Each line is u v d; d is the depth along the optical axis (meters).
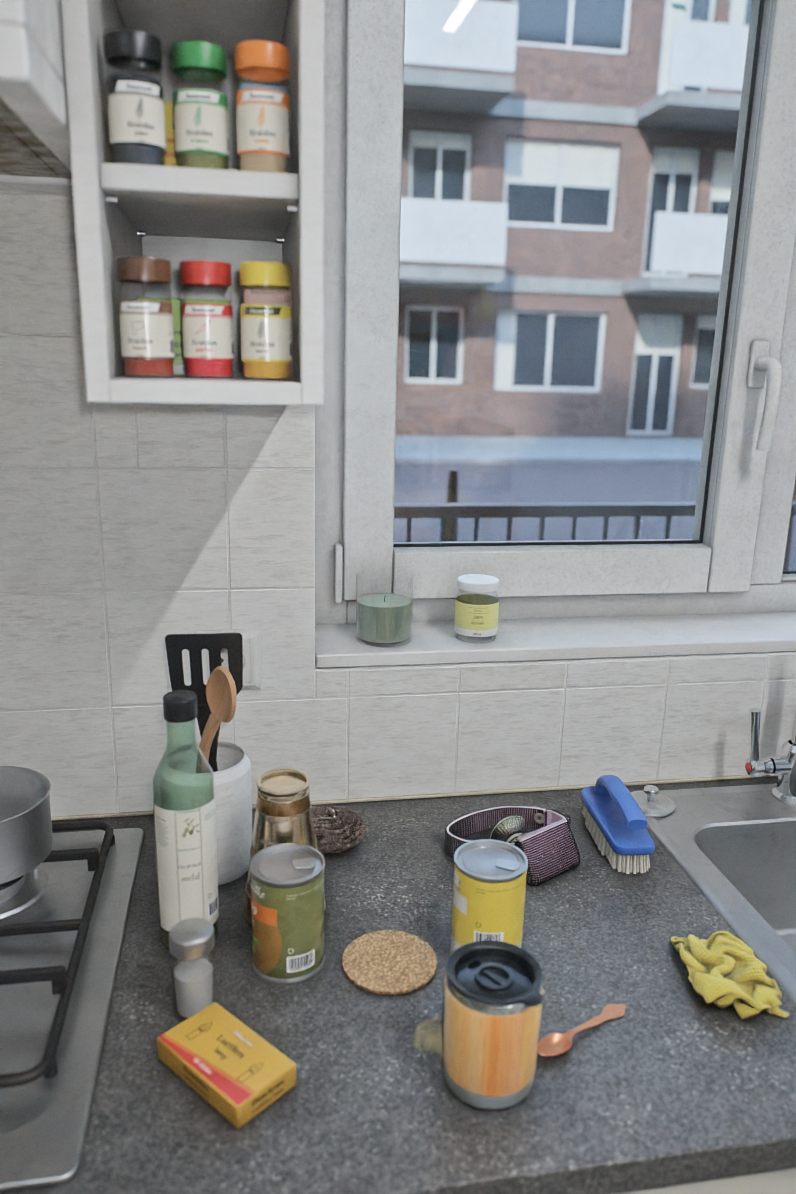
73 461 1.059
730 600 1.422
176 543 1.104
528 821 1.172
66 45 0.660
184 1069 0.753
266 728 1.188
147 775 1.177
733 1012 0.855
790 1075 0.781
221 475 1.092
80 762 1.157
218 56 0.718
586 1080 0.770
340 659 1.188
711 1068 0.787
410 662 1.206
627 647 1.256
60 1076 0.753
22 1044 0.786
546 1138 0.712
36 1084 0.744
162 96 0.715
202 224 0.897
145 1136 0.705
